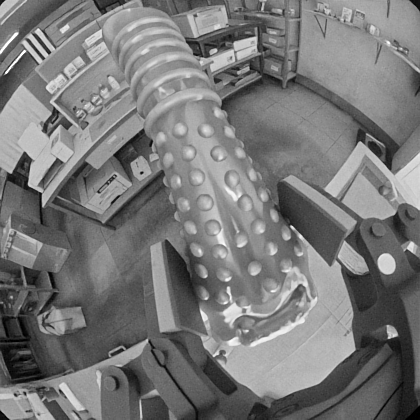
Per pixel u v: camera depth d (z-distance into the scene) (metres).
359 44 0.621
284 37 1.123
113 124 0.818
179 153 0.056
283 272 0.058
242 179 0.058
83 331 1.233
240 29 1.007
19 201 1.564
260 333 0.057
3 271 1.011
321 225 0.050
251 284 0.059
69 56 0.662
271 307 0.058
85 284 1.411
